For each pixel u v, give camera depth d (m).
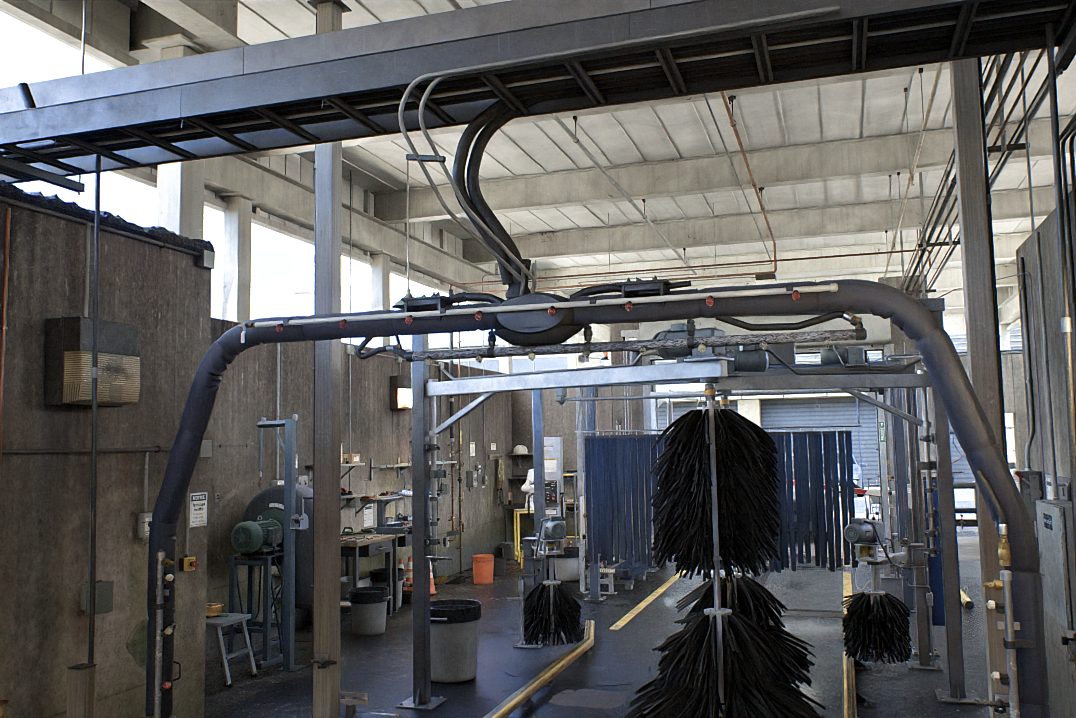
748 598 6.496
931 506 6.829
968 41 3.045
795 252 16.329
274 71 3.416
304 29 7.362
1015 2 2.768
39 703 4.378
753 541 5.089
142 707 5.010
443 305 3.694
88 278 4.714
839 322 14.224
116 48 5.566
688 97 7.838
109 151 3.973
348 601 9.982
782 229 13.463
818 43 3.055
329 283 5.023
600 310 3.467
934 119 9.713
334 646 4.870
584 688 7.126
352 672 7.757
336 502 4.956
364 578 10.405
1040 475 5.701
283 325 3.825
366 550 9.886
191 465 4.027
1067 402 2.753
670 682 5.348
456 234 14.650
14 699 4.249
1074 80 8.708
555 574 12.757
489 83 3.261
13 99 4.313
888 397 14.209
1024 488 5.722
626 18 3.011
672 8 2.966
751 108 9.296
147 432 5.143
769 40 3.024
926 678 7.243
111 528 4.858
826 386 6.869
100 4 5.568
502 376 6.536
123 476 4.956
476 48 3.169
